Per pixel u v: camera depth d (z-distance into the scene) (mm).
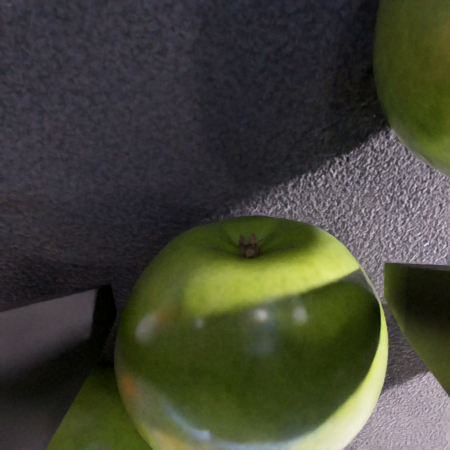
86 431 124
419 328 87
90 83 107
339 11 103
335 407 88
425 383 208
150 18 99
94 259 140
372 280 160
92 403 131
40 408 78
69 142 115
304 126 120
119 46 102
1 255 135
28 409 75
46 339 81
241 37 104
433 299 80
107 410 130
